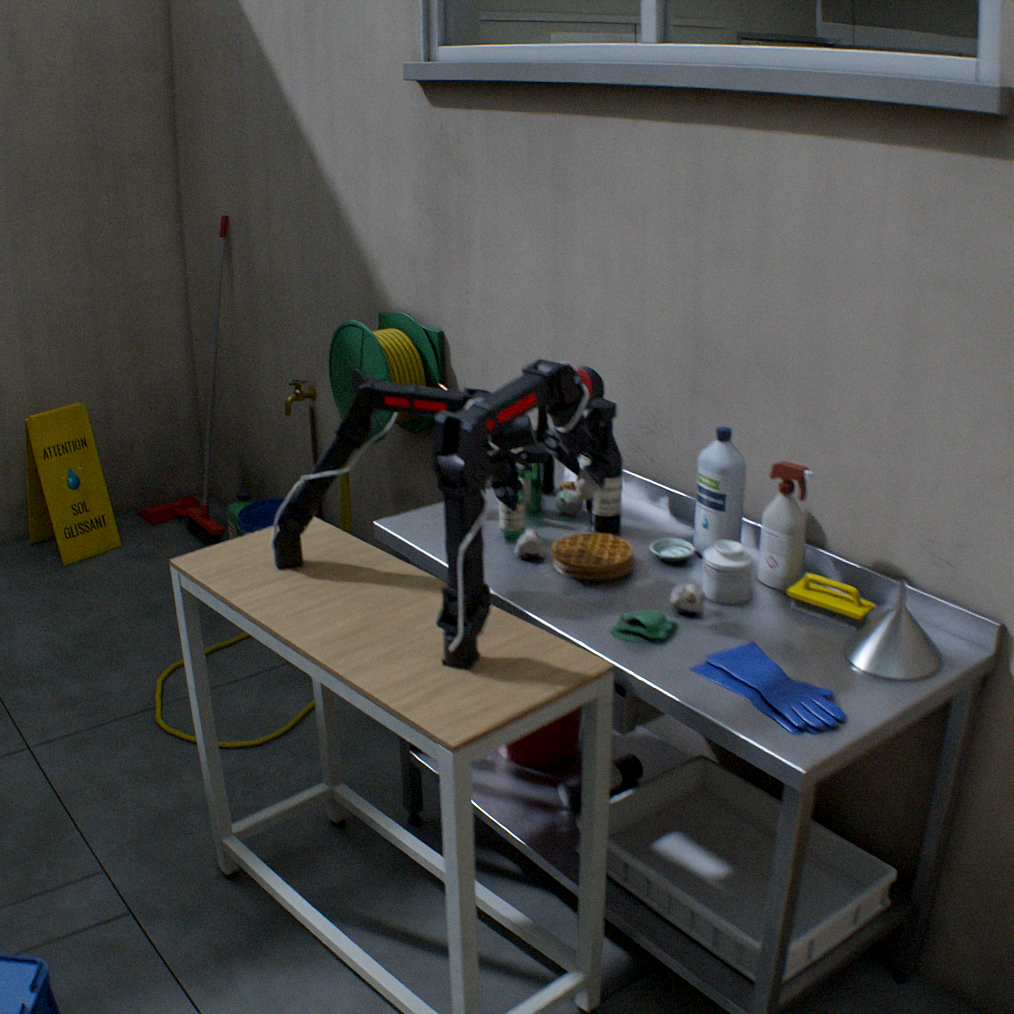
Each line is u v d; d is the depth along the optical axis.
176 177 4.803
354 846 2.959
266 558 2.512
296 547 2.452
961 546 2.131
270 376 4.463
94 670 3.804
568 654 2.110
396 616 2.256
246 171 4.240
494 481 2.408
